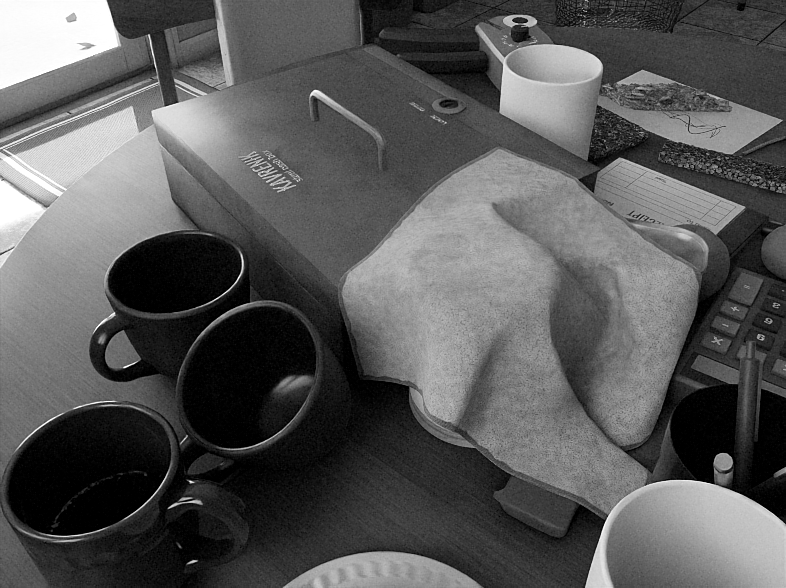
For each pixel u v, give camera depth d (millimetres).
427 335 432
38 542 342
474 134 618
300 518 452
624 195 694
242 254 517
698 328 549
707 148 777
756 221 660
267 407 497
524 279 436
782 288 584
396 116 643
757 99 860
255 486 469
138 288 536
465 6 3178
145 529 357
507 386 441
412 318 444
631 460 467
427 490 466
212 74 2696
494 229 475
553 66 714
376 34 2919
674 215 668
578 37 1003
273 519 451
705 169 738
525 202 539
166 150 668
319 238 511
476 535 441
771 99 859
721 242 575
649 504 339
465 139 612
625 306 495
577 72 705
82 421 402
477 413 446
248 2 1016
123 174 753
